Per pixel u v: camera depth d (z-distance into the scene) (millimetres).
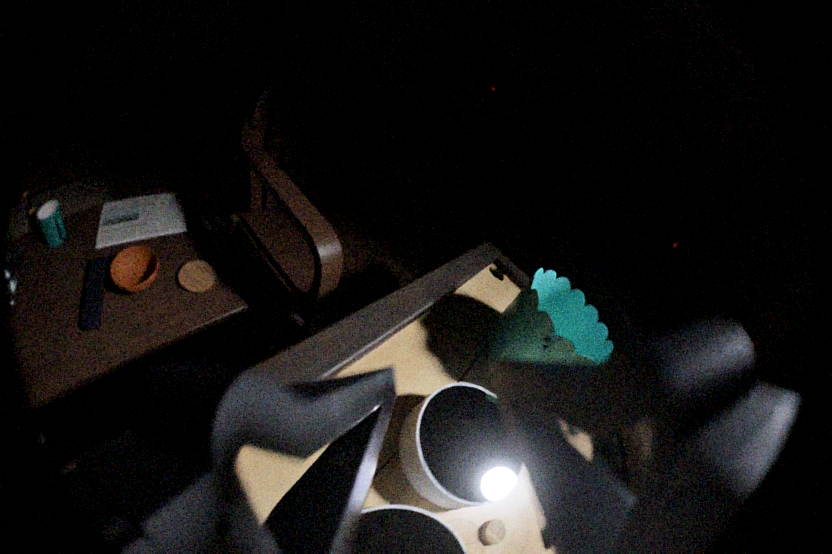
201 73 1254
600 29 1918
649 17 1061
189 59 1247
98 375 263
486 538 203
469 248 2200
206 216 1156
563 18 2254
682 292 2489
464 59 3602
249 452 186
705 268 2170
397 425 275
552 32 2916
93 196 782
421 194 2523
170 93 966
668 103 2225
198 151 1460
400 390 308
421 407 260
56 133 418
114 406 388
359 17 1996
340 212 933
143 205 526
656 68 1488
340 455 60
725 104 1116
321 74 1224
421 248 1859
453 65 6280
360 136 1106
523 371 62
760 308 1016
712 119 1544
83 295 307
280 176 511
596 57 2728
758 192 1439
